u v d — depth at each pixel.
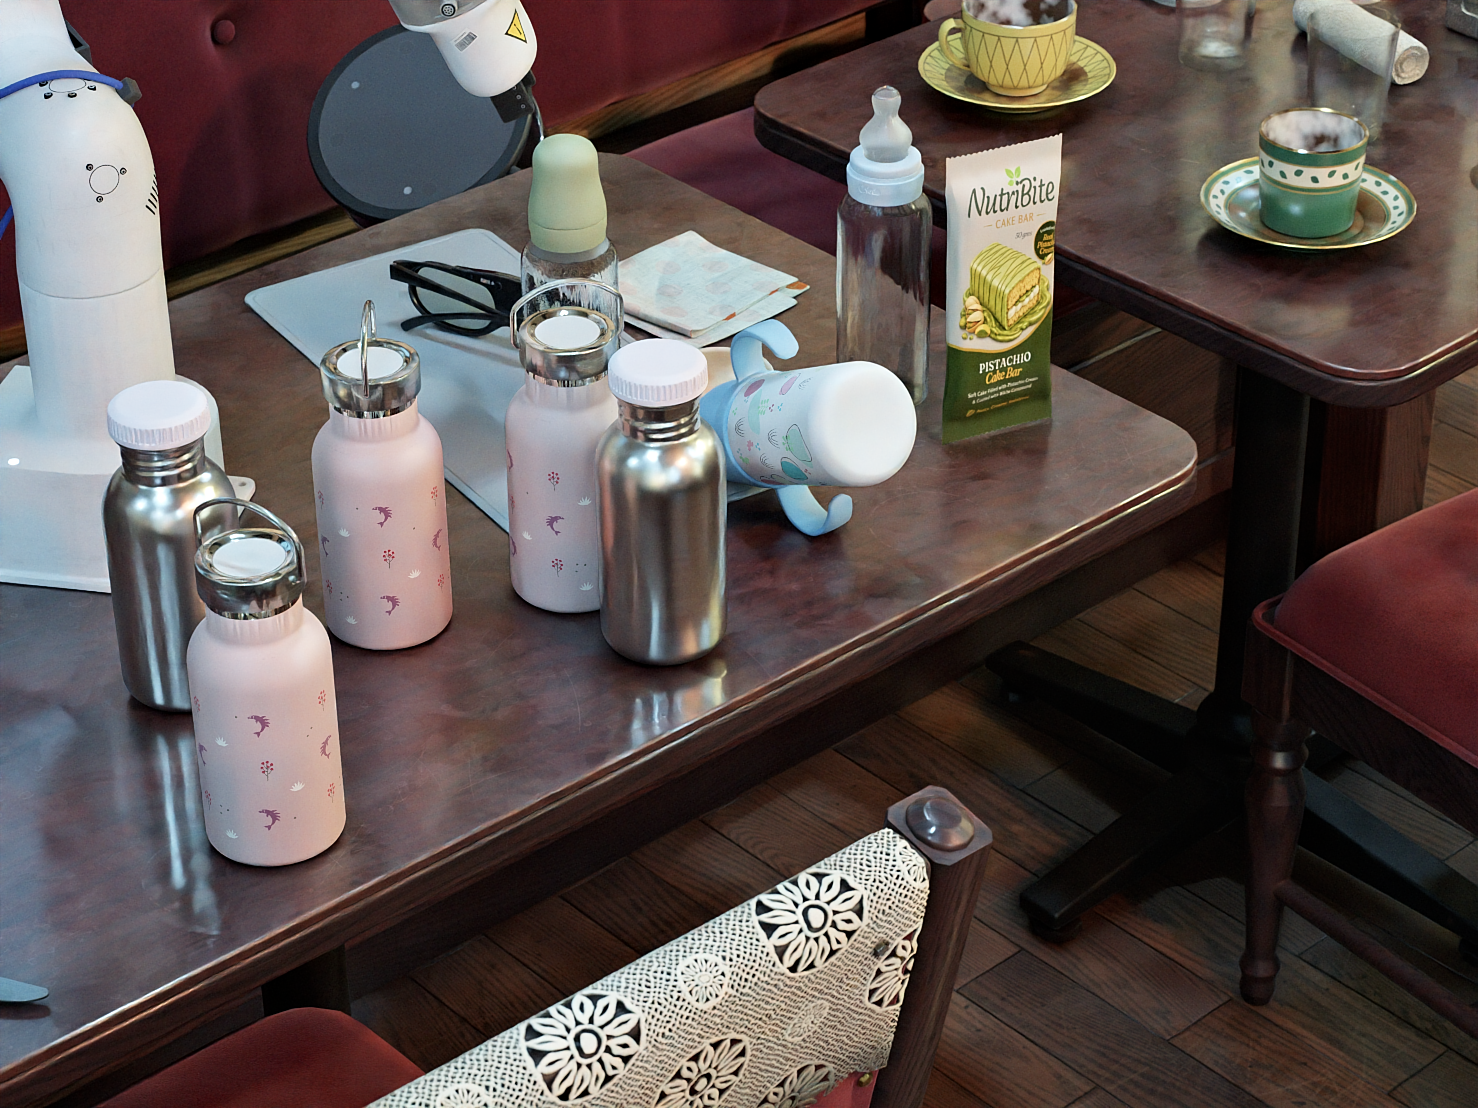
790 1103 1.464
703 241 2.271
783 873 2.733
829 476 1.869
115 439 1.729
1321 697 2.382
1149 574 3.105
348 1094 1.894
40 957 1.631
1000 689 2.938
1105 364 2.880
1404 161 2.375
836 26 3.256
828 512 1.928
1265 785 2.469
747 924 1.378
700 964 1.358
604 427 1.829
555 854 2.691
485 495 1.995
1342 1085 2.505
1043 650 2.930
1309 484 3.088
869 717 2.901
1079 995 2.597
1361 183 2.312
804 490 1.971
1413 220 2.296
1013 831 2.778
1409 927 2.664
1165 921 2.674
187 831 1.717
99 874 1.687
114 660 1.852
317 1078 1.906
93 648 1.862
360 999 2.602
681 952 1.362
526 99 1.928
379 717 1.802
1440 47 2.544
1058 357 2.831
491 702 1.813
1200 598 3.077
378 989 2.612
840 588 1.906
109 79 1.826
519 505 1.859
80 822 1.724
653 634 1.820
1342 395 2.131
